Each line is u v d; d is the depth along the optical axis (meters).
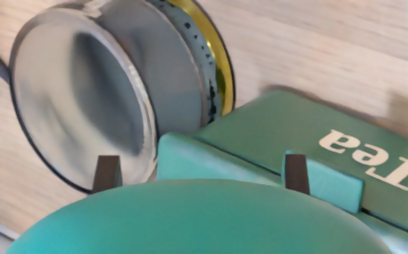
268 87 0.395
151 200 0.144
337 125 0.363
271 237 0.138
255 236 0.137
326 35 0.368
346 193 0.306
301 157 0.179
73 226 0.143
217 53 0.393
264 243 0.136
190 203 0.142
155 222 0.138
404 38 0.348
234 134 0.348
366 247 0.147
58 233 0.143
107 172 0.174
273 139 0.348
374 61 0.360
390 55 0.355
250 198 0.145
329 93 0.379
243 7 0.385
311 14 0.367
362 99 0.371
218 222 0.139
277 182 0.320
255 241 0.136
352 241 0.146
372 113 0.371
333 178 0.307
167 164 0.342
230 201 0.143
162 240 0.135
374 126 0.365
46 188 0.515
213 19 0.397
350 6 0.356
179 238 0.135
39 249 0.142
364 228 0.153
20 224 0.545
